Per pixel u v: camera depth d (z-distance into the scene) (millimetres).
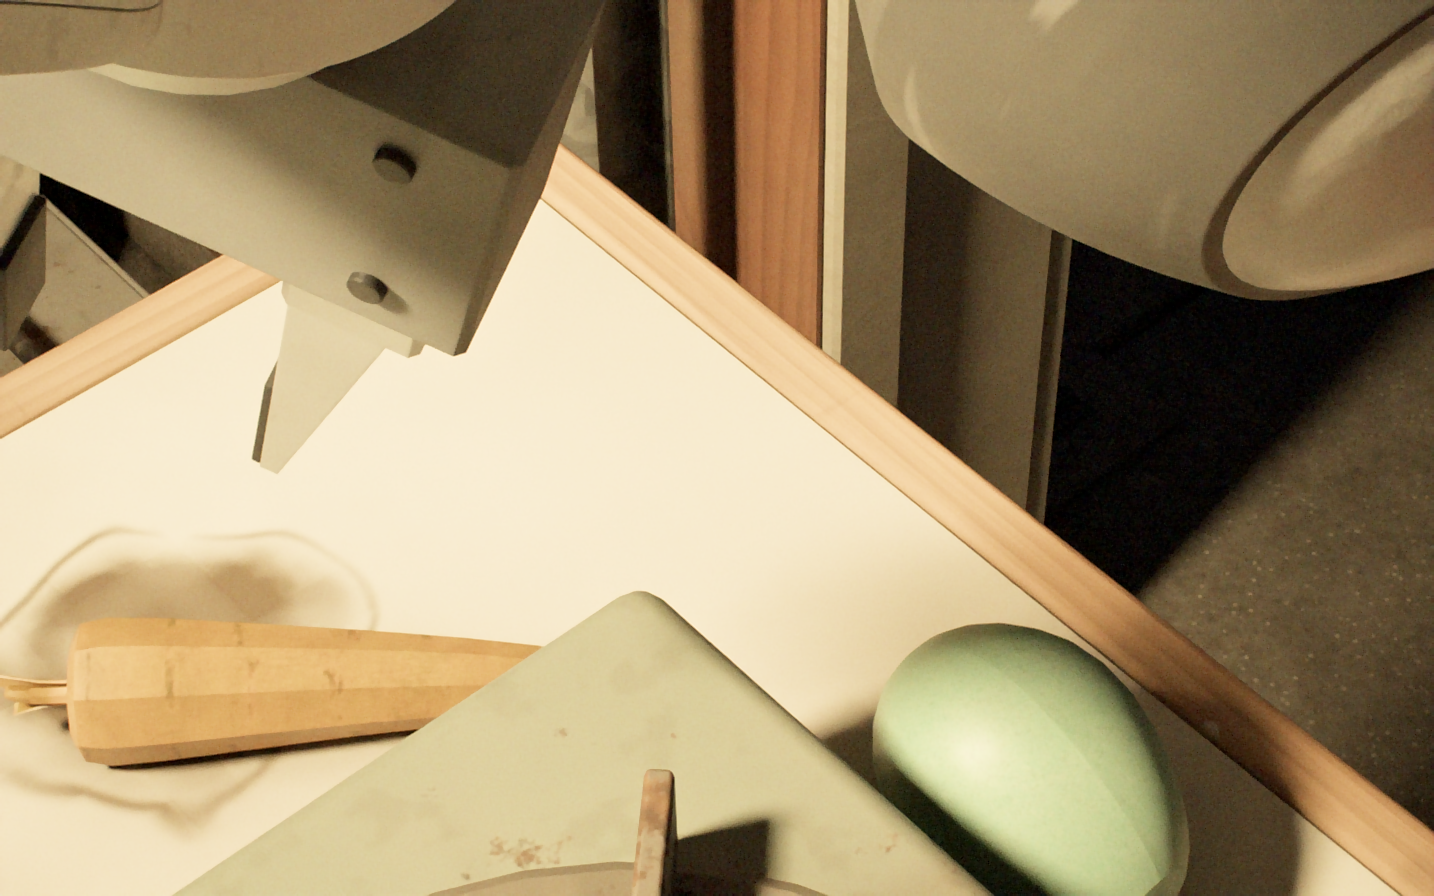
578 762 606
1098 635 725
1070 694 639
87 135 438
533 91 407
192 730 688
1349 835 685
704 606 734
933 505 754
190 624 698
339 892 586
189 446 773
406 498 759
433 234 426
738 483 761
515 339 797
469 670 698
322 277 449
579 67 426
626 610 633
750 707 615
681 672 621
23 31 351
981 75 276
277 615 734
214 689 686
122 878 684
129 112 428
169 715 686
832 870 587
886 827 594
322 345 487
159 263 2041
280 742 700
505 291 809
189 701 685
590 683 620
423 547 748
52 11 347
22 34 351
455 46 407
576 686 619
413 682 694
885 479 761
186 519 756
